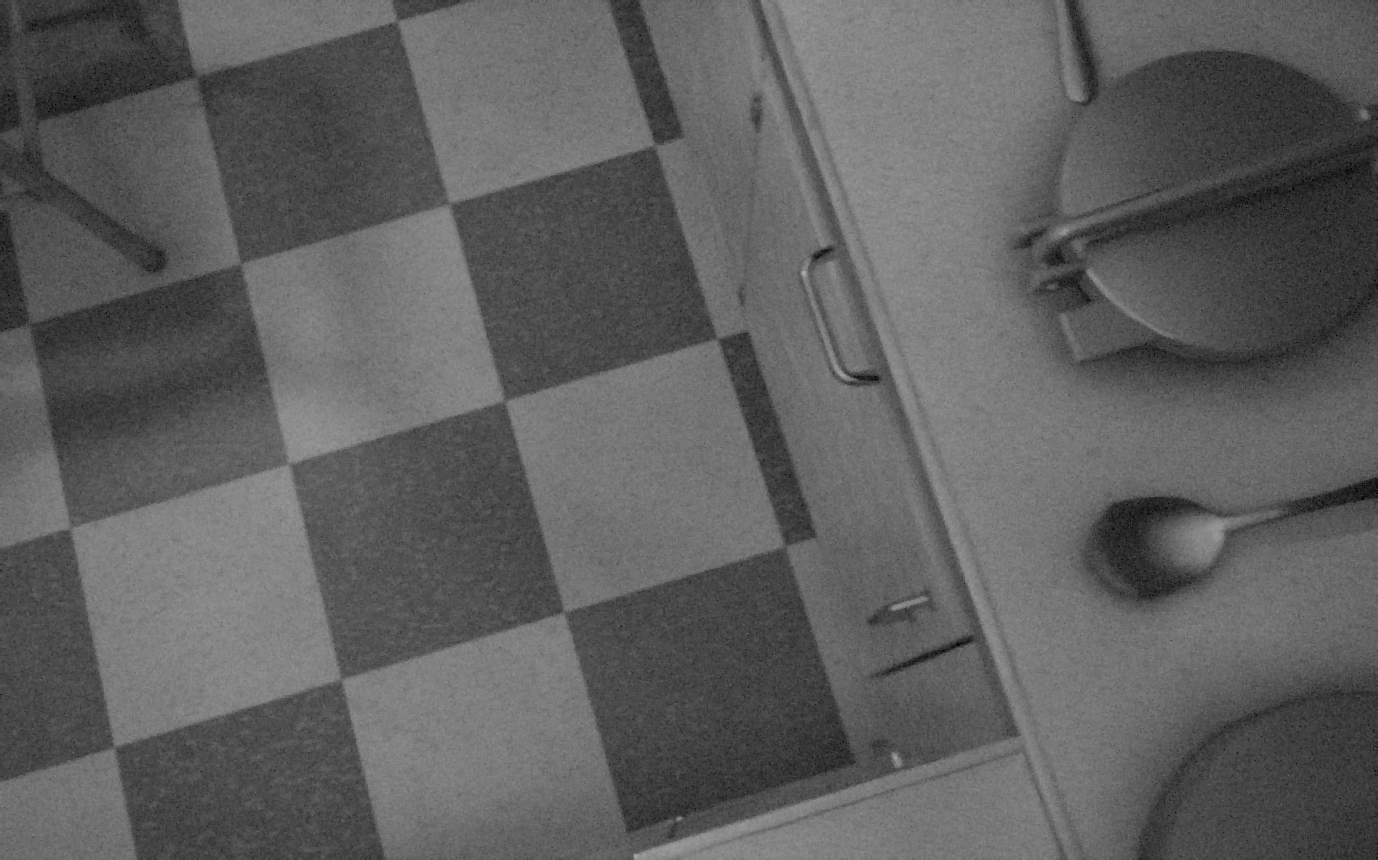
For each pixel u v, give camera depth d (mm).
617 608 1703
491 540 1727
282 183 1846
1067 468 802
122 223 1838
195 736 1679
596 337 1785
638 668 1685
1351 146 755
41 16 1913
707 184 1640
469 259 1814
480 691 1684
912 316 825
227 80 1883
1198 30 864
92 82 1888
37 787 1670
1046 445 805
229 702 1688
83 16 1911
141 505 1748
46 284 1821
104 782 1669
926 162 848
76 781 1670
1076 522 794
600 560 1717
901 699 1331
